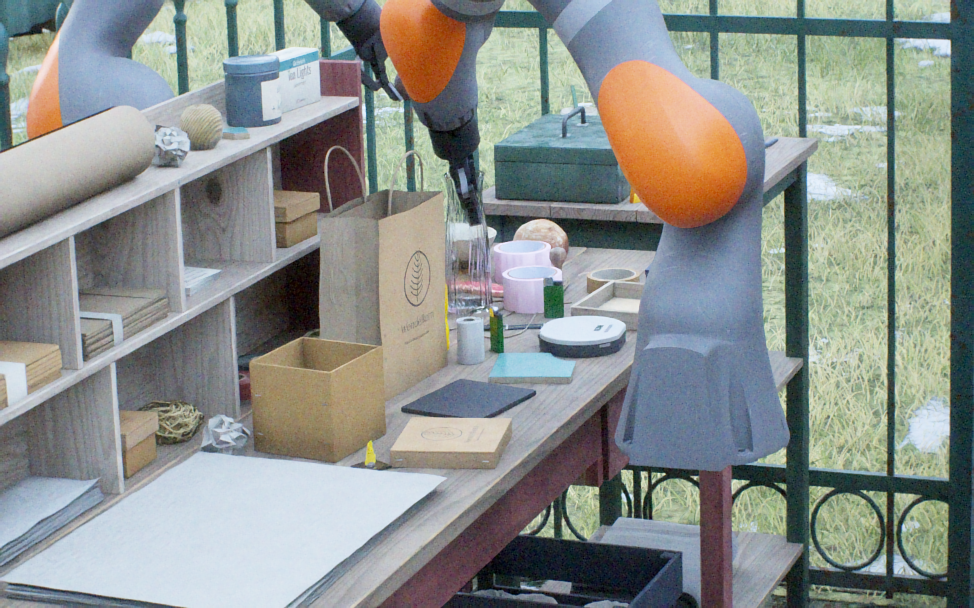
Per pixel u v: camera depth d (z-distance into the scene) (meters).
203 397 3.573
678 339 3.249
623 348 3.821
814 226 8.359
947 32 4.899
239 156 3.516
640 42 3.224
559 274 4.057
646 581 4.403
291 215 3.721
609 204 4.485
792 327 5.032
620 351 3.806
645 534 4.961
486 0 3.465
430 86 3.649
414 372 3.678
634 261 4.342
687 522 5.727
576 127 4.668
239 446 3.369
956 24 4.843
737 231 3.299
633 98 3.201
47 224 3.113
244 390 3.636
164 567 2.931
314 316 3.996
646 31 3.232
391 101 11.196
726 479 4.370
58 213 3.171
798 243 4.989
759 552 5.088
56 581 2.896
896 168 9.385
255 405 3.391
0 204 2.982
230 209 3.651
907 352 6.895
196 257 3.691
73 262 3.114
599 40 3.245
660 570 4.288
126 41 3.740
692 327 3.256
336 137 3.912
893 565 5.201
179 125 3.532
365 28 4.132
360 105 3.889
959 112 4.879
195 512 3.118
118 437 3.242
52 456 3.283
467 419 3.430
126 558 2.964
